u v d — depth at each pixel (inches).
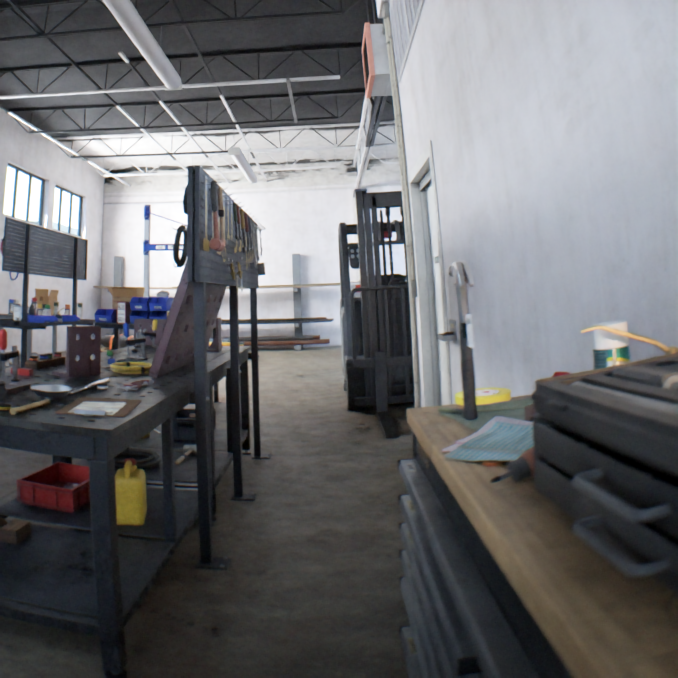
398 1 175.41
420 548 30.93
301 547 85.15
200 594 67.42
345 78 340.59
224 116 406.58
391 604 62.24
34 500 83.41
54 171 457.08
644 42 41.13
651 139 40.69
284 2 256.21
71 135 448.96
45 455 138.78
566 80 57.49
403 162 179.77
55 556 63.89
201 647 52.62
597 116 50.48
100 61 311.90
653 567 11.24
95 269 522.22
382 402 195.94
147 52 212.95
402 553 39.37
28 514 78.58
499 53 80.61
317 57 313.61
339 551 82.53
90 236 519.20
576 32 54.17
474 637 16.25
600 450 20.68
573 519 18.31
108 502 52.62
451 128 114.85
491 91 85.78
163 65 226.69
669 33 37.35
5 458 130.99
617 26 45.49
